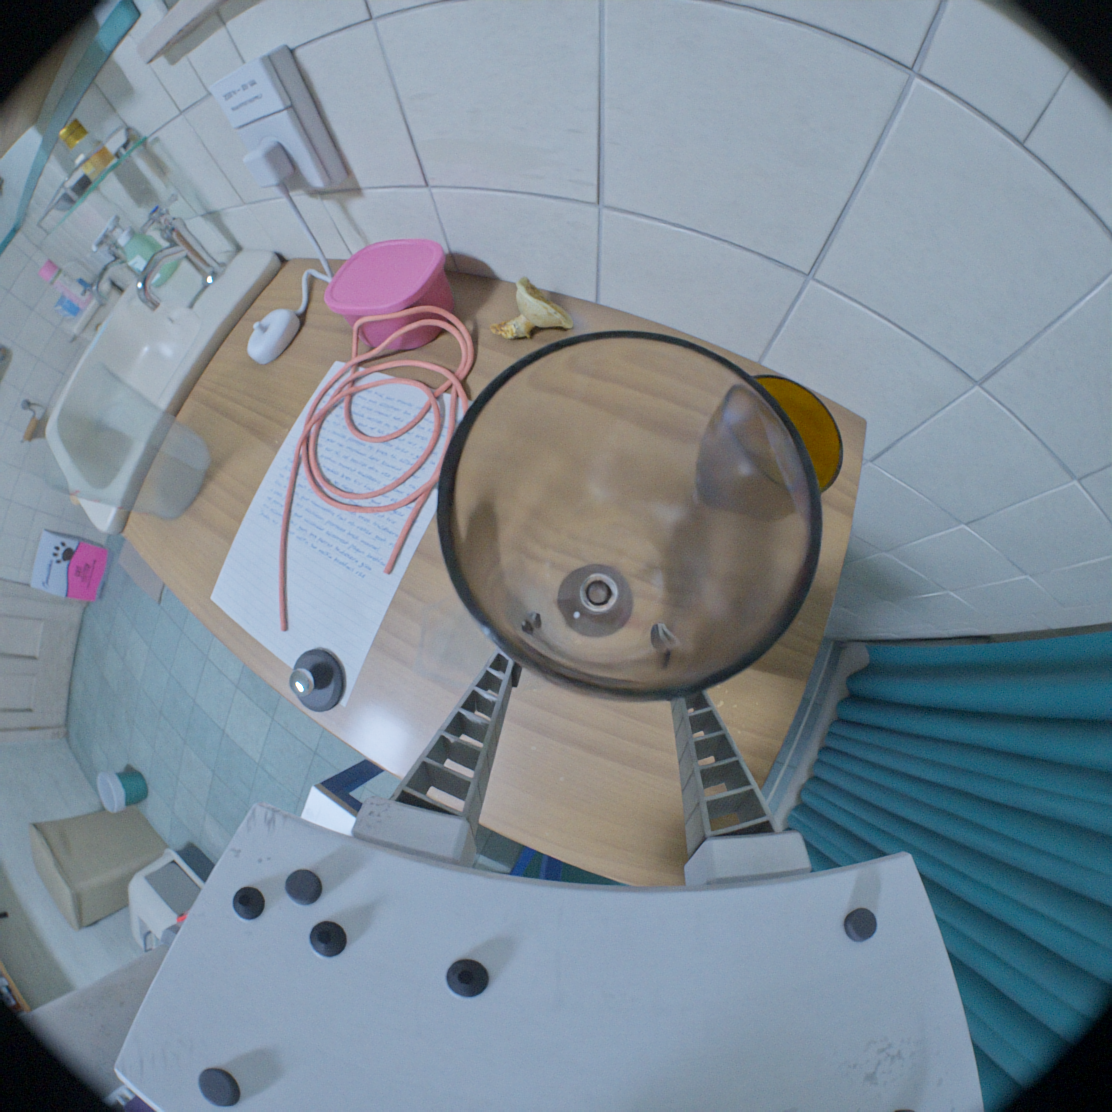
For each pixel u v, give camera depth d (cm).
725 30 7.4
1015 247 8.5
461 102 15.5
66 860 44.9
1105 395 9.2
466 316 31.8
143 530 30.1
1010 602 34.7
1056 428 14.4
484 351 30.8
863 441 27.4
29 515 78.1
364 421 30.1
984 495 25.2
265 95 12.2
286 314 31.5
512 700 25.0
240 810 97.5
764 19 6.1
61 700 103.6
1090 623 24.0
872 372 23.4
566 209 22.9
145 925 51.4
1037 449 17.1
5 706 66.1
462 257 31.4
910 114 6.8
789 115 10.5
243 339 34.3
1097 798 12.3
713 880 6.0
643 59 10.5
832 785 66.1
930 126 6.6
